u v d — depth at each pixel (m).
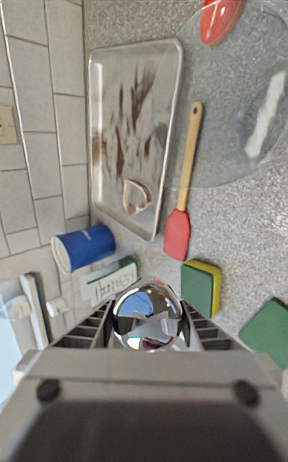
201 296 0.372
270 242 0.293
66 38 0.430
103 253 0.578
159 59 0.334
